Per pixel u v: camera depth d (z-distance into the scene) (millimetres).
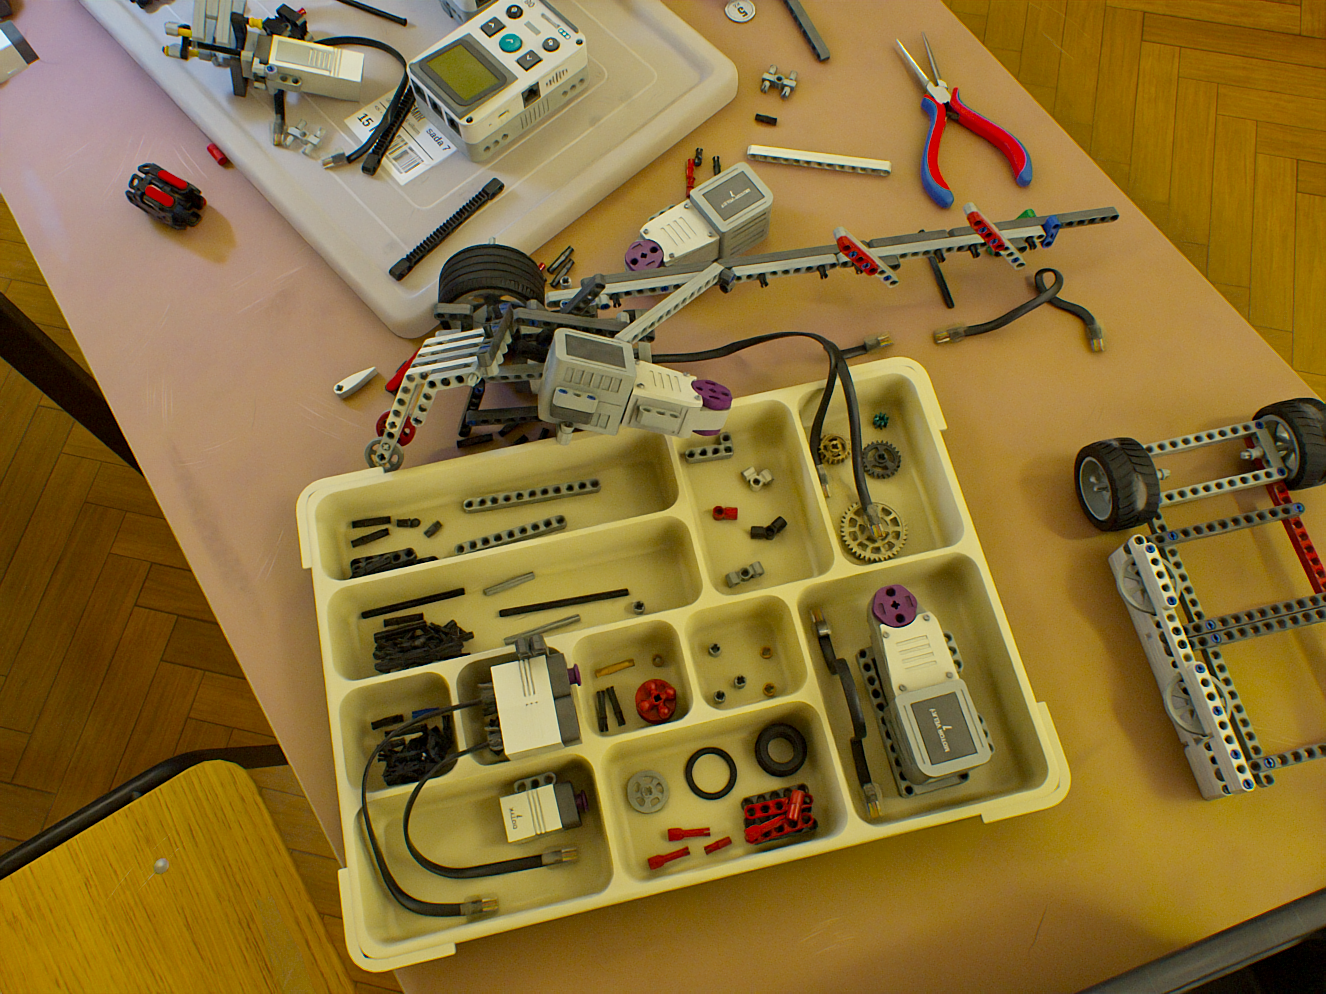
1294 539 677
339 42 833
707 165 806
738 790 642
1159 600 642
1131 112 1705
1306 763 648
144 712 1386
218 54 825
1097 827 637
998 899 623
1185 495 677
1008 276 770
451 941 581
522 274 702
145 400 742
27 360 939
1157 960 475
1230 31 1759
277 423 735
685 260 748
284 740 659
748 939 617
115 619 1430
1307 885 624
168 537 1470
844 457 710
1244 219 1632
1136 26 1765
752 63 840
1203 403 733
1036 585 689
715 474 714
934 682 616
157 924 876
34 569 1456
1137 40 1755
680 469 678
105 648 1417
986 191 796
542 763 618
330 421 735
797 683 656
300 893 883
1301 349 1554
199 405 740
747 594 647
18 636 1424
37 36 856
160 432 733
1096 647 674
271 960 865
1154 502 660
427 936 584
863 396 716
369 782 643
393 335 758
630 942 617
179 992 858
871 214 790
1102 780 646
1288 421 671
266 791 1350
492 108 760
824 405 697
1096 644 675
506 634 677
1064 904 622
